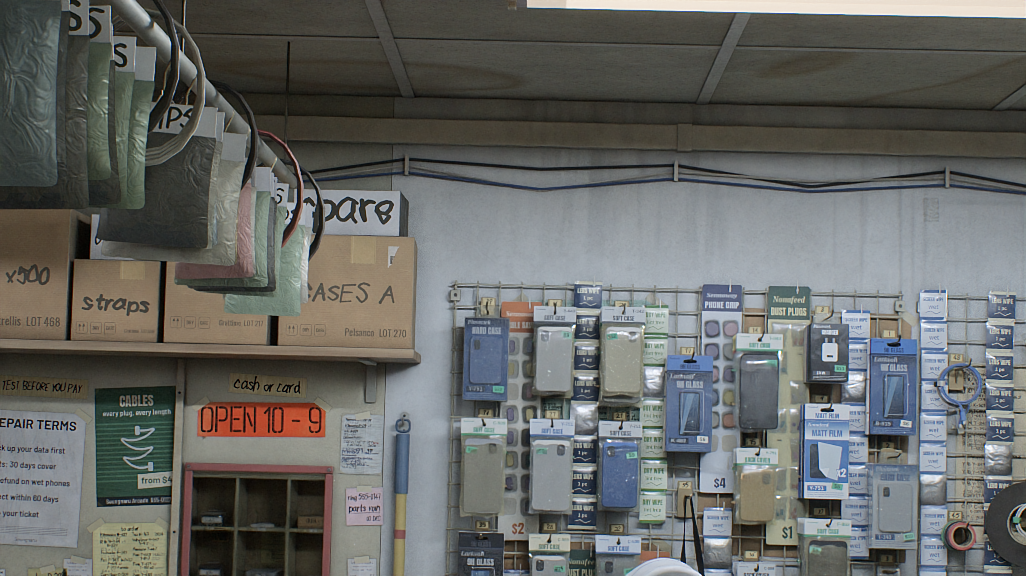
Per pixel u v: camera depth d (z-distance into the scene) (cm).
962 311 418.3
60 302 400.5
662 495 414.0
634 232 420.5
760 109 422.1
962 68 377.8
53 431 419.1
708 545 412.9
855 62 374.6
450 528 414.5
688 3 292.6
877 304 417.1
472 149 422.4
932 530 412.5
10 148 171.8
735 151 420.0
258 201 299.8
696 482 414.9
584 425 415.1
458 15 342.5
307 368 419.4
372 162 421.8
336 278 400.0
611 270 420.0
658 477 414.2
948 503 415.3
